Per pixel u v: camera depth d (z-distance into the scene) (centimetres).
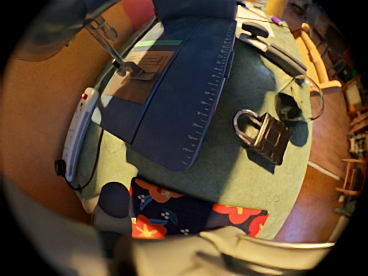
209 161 15.9
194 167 16.2
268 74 16.2
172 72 9.8
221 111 16.9
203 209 13.6
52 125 17.8
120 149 19.4
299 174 11.7
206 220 13.2
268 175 13.4
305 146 12.2
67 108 21.5
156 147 8.6
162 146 8.6
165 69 10.0
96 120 10.9
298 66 11.7
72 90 21.1
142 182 16.4
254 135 13.8
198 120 8.4
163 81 9.7
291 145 13.2
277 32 17.4
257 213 11.8
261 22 19.1
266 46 15.7
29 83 7.3
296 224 48.8
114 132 9.9
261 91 16.0
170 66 10.0
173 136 8.5
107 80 24.9
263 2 22.7
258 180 13.7
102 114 10.8
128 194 6.9
